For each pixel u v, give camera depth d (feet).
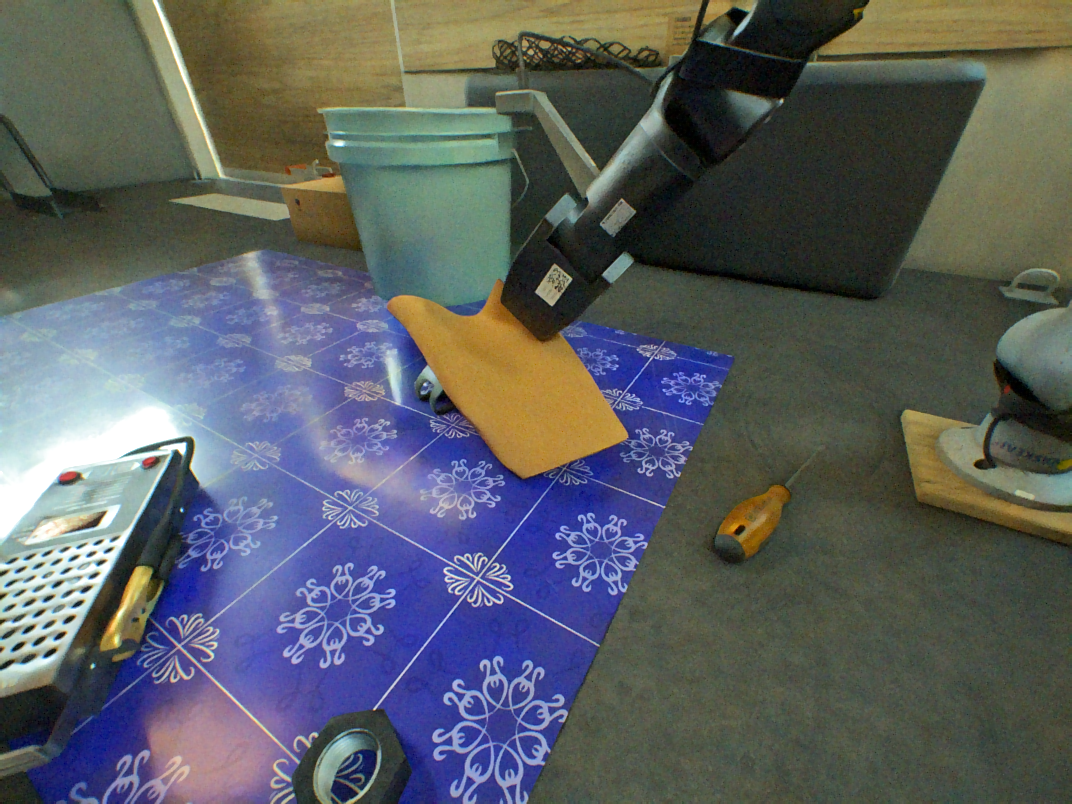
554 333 1.451
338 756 0.763
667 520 1.239
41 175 4.885
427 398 1.735
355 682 0.894
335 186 3.454
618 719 0.842
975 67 1.947
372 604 1.031
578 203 1.259
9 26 4.869
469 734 0.820
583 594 1.051
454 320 1.576
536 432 1.361
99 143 5.714
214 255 3.352
